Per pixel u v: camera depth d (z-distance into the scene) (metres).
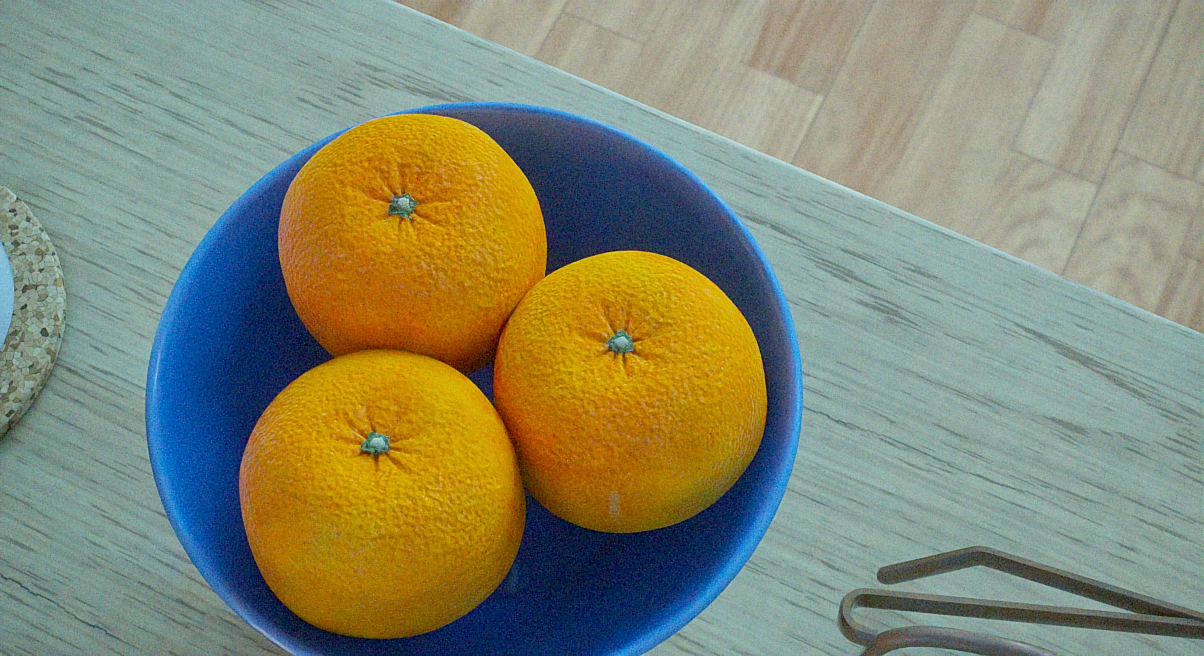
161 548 0.475
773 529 0.478
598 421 0.390
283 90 0.530
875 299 0.505
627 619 0.420
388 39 0.537
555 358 0.397
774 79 1.063
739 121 1.052
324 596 0.383
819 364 0.497
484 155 0.416
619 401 0.390
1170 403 0.493
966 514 0.480
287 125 0.525
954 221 1.027
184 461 0.419
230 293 0.441
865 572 0.474
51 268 0.500
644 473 0.392
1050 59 1.070
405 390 0.393
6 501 0.479
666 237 0.453
